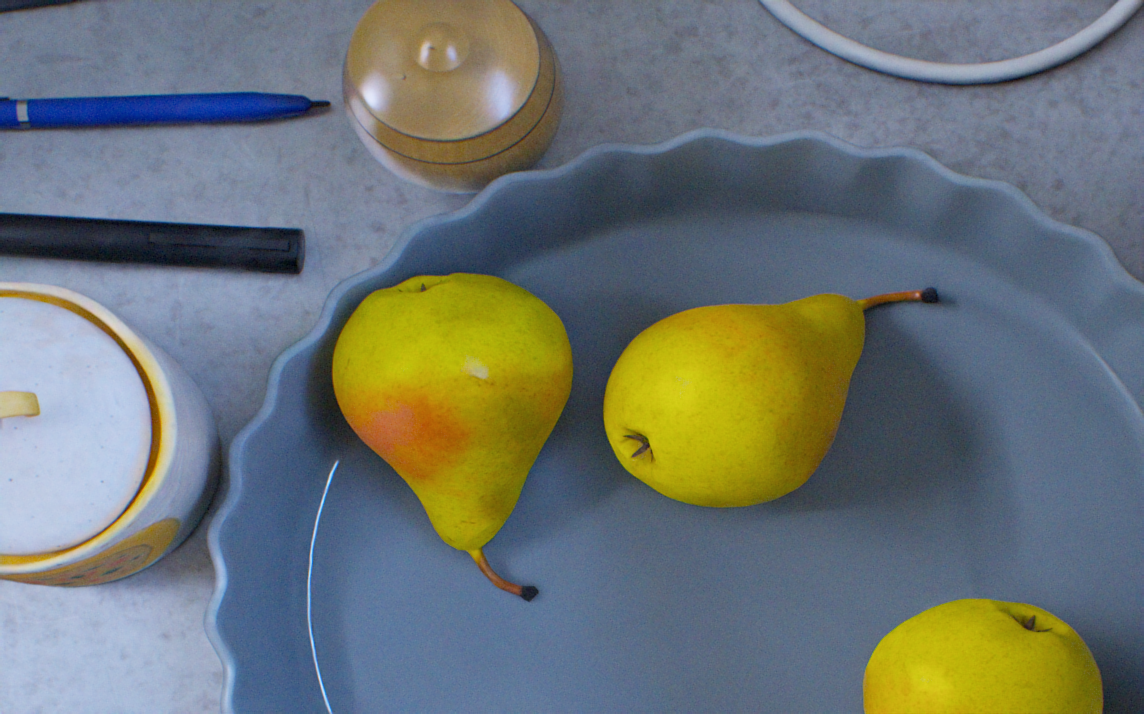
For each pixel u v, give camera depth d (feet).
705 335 2.246
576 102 2.487
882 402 2.448
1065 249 2.361
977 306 2.452
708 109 2.487
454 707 2.436
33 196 2.484
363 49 2.248
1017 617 2.308
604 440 2.447
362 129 2.316
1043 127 2.485
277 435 2.360
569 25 2.490
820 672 2.437
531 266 2.450
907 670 2.242
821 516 2.443
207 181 2.484
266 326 2.478
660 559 2.442
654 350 2.261
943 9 2.491
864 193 2.394
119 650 2.465
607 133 2.486
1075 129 2.485
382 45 2.242
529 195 2.363
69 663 2.464
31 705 2.463
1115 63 2.488
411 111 2.243
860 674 2.437
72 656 2.465
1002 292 2.449
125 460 2.210
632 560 2.442
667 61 2.489
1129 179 2.483
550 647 2.438
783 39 2.490
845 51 2.468
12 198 2.484
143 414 2.223
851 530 2.443
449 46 2.207
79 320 2.225
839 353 2.328
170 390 2.228
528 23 2.255
